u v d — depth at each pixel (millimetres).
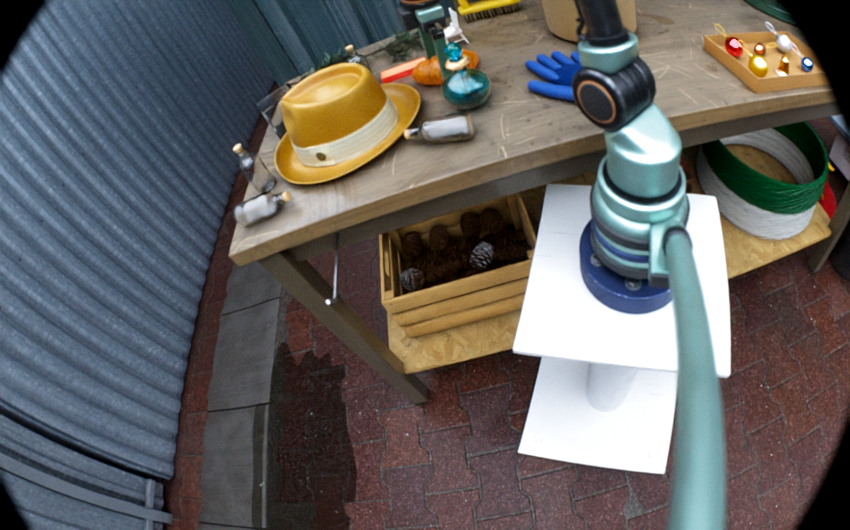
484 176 542
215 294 1974
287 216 617
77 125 1298
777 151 966
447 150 568
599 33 310
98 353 1264
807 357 814
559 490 973
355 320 896
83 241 1289
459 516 1030
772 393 830
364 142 618
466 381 1266
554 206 686
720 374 429
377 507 1122
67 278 1176
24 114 981
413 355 1132
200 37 2368
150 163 1797
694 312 213
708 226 547
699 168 1090
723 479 116
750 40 476
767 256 856
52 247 1119
